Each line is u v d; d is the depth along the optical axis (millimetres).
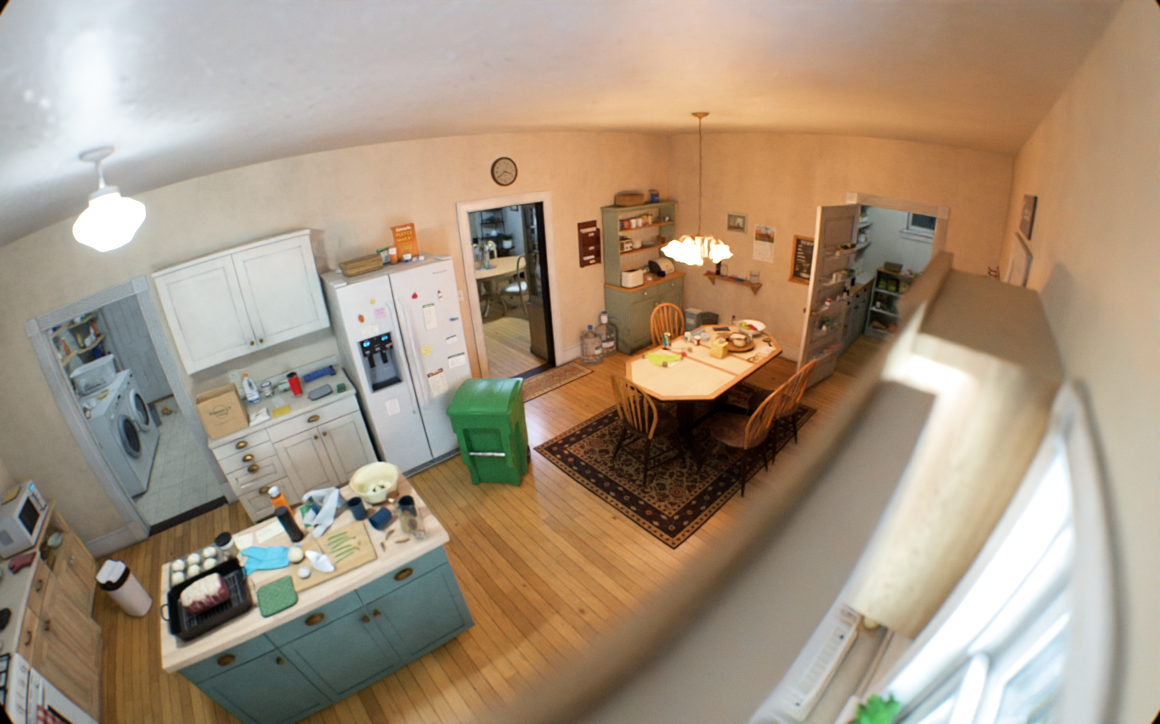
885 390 473
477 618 2343
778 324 5212
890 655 954
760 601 251
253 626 1308
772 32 850
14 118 315
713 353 3718
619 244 5077
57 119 447
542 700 179
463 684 1943
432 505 3257
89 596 1817
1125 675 95
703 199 5428
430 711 1783
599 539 2908
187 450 3854
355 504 1934
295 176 2883
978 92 985
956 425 646
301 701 1549
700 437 3906
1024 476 551
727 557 256
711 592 262
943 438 672
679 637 235
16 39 158
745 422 3338
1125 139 282
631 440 3937
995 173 2772
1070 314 535
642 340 5651
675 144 5426
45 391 1851
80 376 2996
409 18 685
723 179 5097
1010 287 946
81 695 1055
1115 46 249
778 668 206
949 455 668
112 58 375
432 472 3631
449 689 1910
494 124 3030
